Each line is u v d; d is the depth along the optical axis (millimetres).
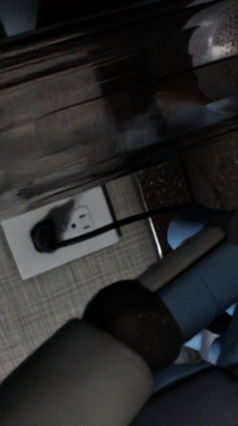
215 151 481
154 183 553
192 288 88
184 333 88
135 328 83
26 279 540
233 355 90
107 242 554
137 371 79
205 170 515
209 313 90
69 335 83
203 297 89
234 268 91
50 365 79
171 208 466
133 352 81
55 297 550
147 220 558
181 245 97
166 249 563
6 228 521
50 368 78
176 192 561
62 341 83
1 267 531
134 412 77
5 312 536
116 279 569
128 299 85
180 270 90
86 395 75
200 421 75
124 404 76
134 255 574
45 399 74
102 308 86
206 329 146
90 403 74
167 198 558
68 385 76
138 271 576
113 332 83
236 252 92
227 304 92
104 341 81
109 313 84
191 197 568
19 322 541
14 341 541
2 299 534
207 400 78
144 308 84
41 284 545
